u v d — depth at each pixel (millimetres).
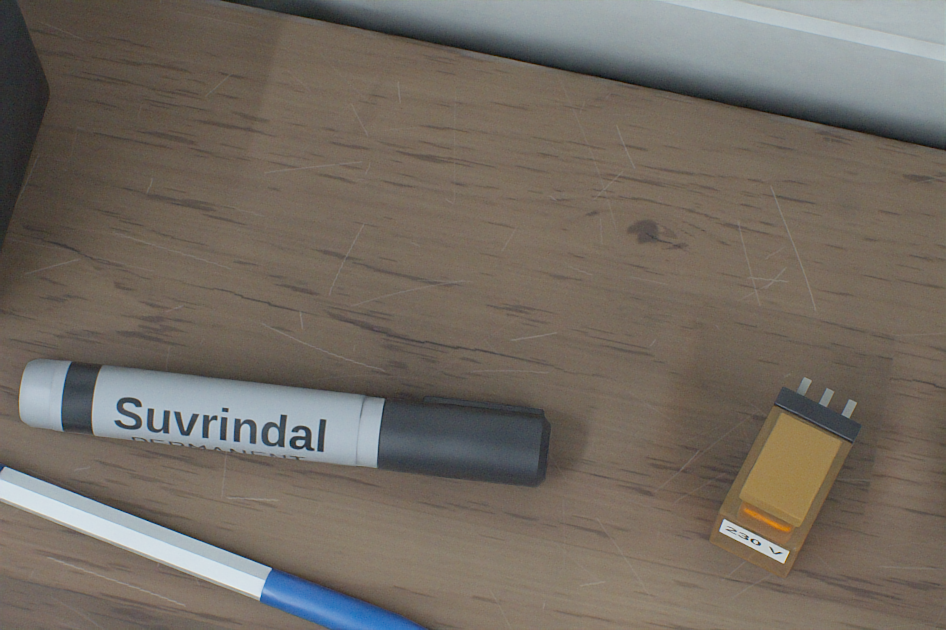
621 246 622
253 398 591
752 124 634
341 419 589
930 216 625
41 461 603
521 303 617
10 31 584
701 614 591
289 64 639
